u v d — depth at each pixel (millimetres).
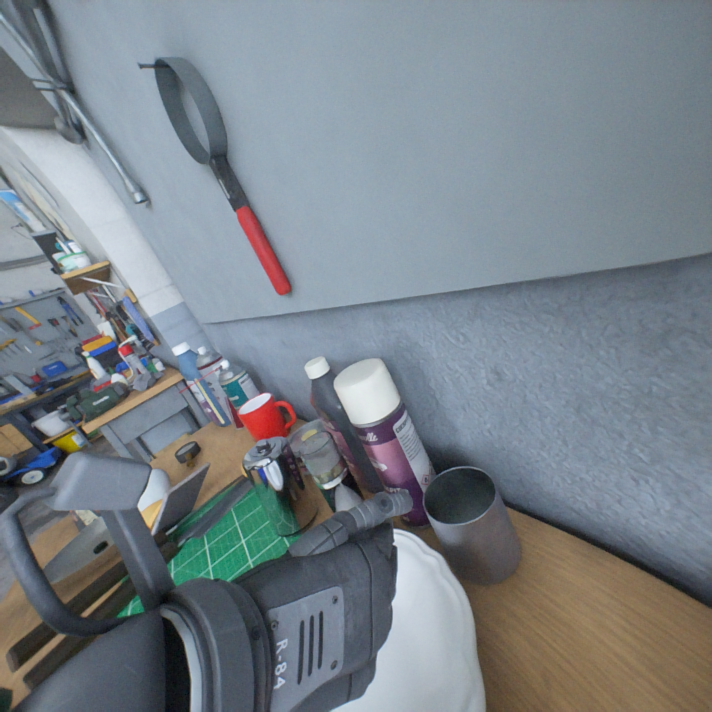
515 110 205
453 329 357
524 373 323
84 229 1964
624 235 198
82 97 732
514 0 190
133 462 153
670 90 170
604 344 259
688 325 222
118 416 1957
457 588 324
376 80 257
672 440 264
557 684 291
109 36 520
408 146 264
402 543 389
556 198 211
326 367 497
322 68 285
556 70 187
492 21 197
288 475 498
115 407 1949
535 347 301
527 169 215
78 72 672
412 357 431
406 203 291
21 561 132
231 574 505
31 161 1772
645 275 222
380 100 262
